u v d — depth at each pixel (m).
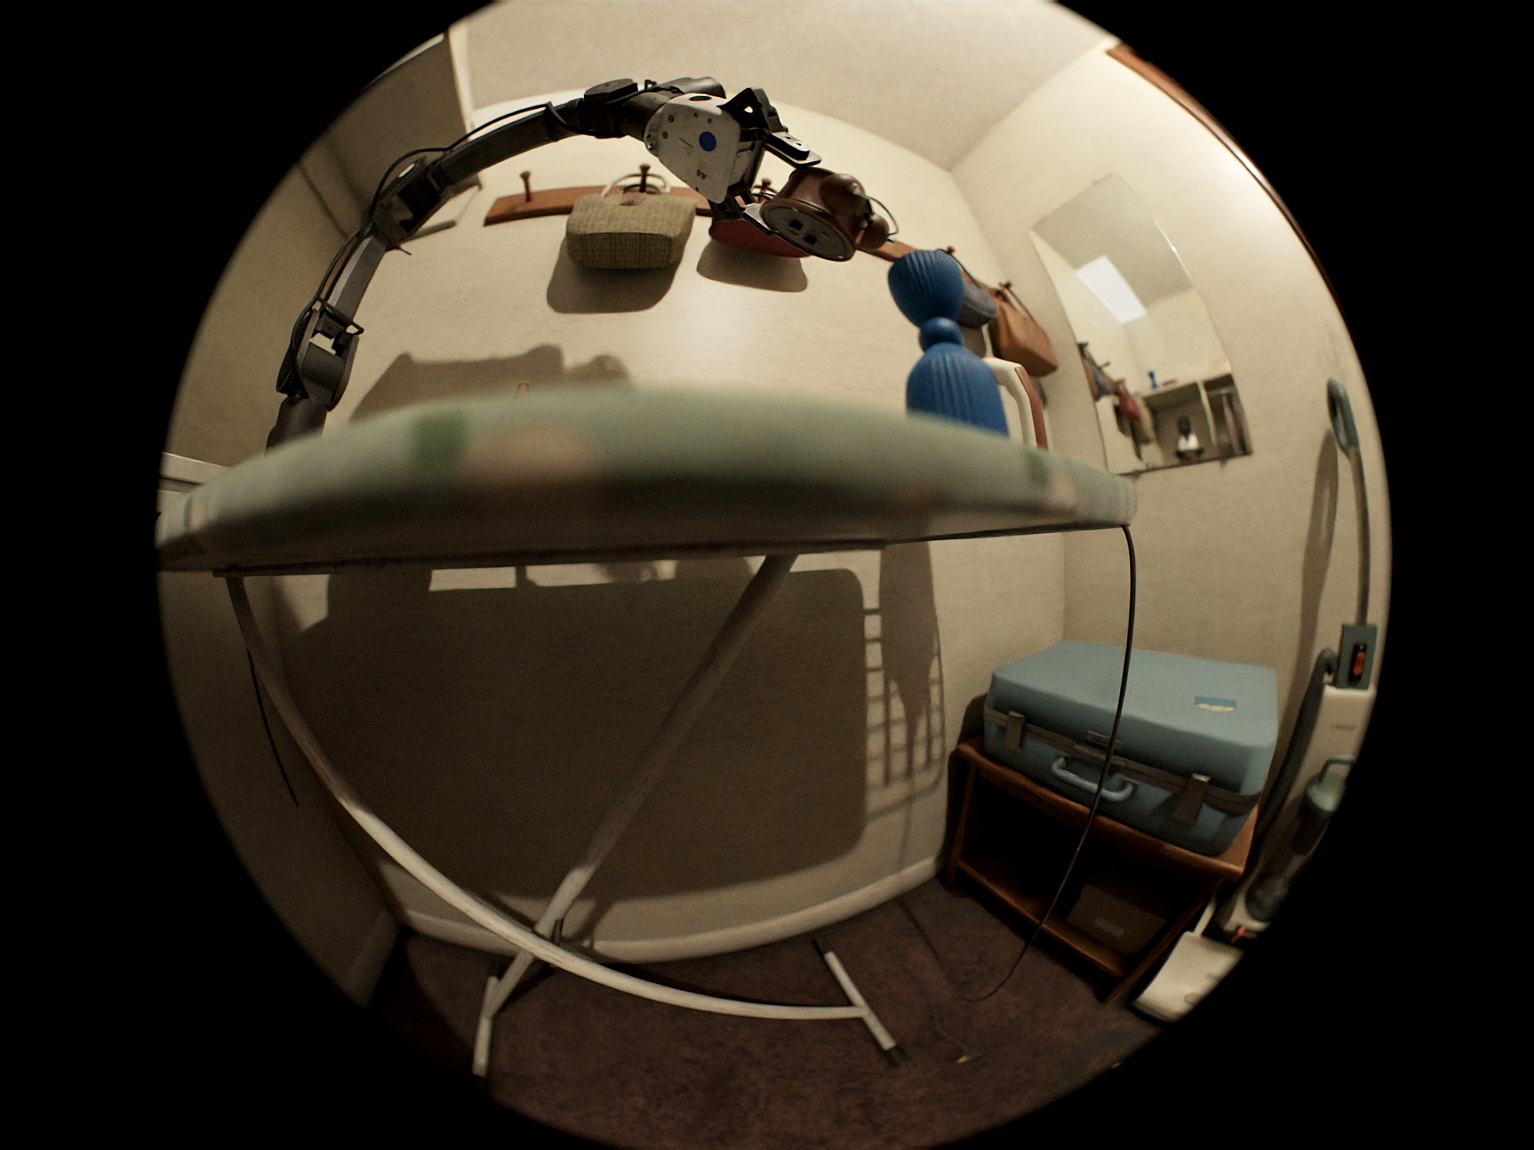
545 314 0.403
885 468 0.084
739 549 0.199
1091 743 0.332
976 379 0.155
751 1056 0.174
